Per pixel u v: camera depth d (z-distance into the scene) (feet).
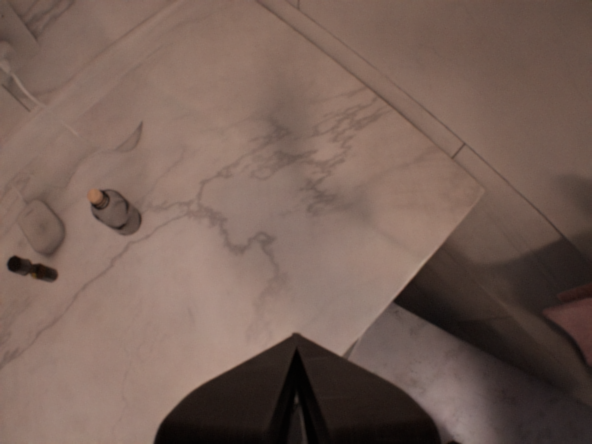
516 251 1.904
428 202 1.699
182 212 1.643
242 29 1.897
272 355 0.365
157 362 1.484
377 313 1.570
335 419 0.233
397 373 1.812
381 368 1.815
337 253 1.626
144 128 1.736
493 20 1.096
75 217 1.617
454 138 1.661
